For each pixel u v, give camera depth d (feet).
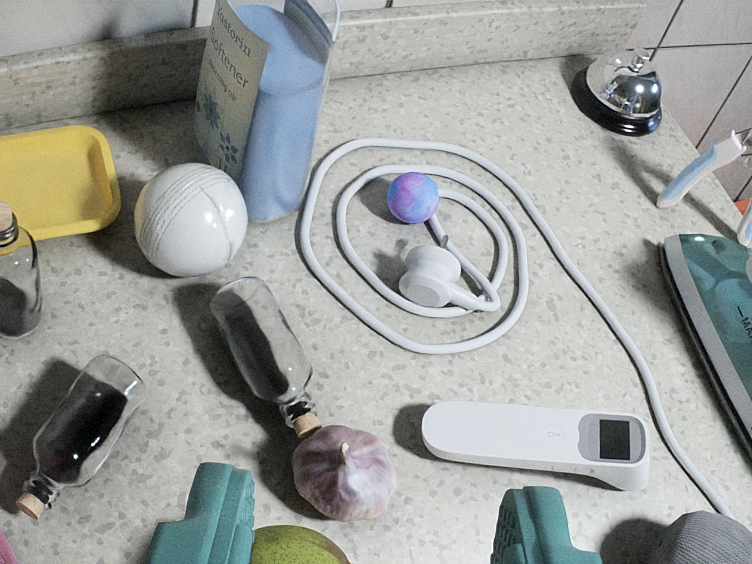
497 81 2.622
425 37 2.472
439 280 2.017
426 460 1.879
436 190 2.183
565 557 0.537
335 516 1.696
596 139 2.570
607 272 2.285
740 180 4.046
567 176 2.454
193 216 1.842
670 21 2.918
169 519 1.686
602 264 2.297
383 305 2.082
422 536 1.778
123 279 1.973
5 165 2.063
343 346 1.997
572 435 1.836
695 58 3.133
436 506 1.822
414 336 2.051
